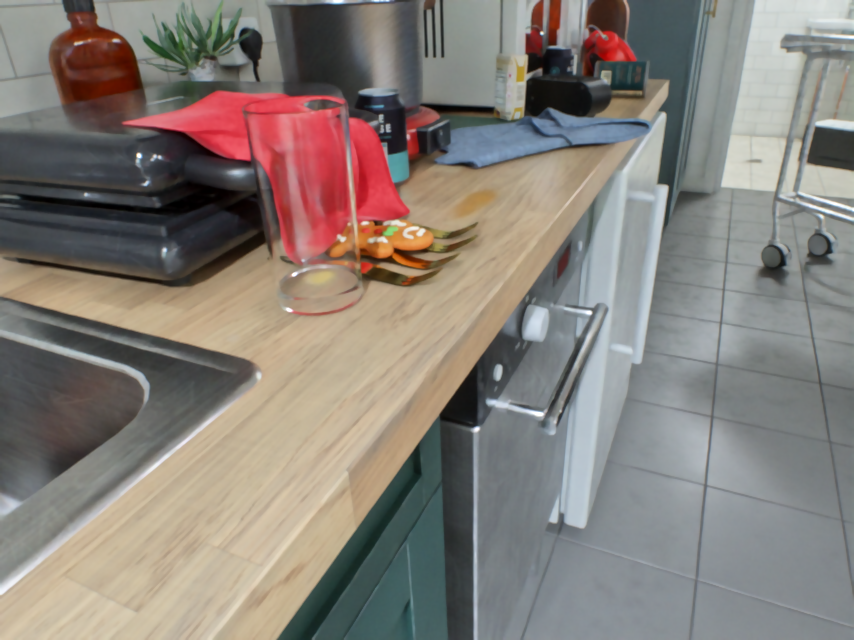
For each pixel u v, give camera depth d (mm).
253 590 237
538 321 663
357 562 423
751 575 1280
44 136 447
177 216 467
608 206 1004
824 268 2620
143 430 320
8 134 459
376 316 430
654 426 1724
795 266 2647
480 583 722
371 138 567
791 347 2068
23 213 497
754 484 1512
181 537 259
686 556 1330
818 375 1920
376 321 423
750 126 4864
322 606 394
